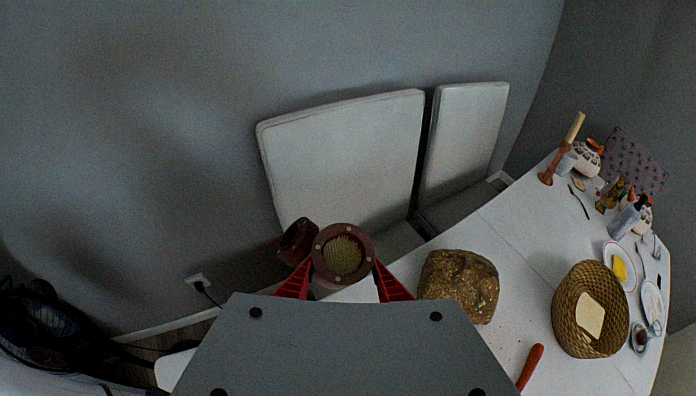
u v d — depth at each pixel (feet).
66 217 1.043
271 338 0.261
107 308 1.783
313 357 0.241
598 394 0.650
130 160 1.317
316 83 1.894
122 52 0.881
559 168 2.429
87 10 0.529
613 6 1.984
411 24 1.947
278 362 0.223
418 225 3.699
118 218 1.459
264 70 1.587
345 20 1.642
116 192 1.346
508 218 1.938
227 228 2.322
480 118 2.838
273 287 3.524
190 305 2.738
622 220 1.579
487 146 3.331
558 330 1.069
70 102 0.755
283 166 1.736
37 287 0.491
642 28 1.637
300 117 1.626
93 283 1.501
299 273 0.554
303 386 0.194
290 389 0.187
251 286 3.243
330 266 0.672
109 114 1.032
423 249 1.690
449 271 1.276
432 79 2.561
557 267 1.539
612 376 0.703
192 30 1.110
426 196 3.151
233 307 0.307
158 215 1.732
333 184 2.089
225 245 2.450
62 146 0.828
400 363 0.238
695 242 1.429
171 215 1.822
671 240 2.142
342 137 1.891
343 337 0.282
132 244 1.681
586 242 1.714
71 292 1.282
